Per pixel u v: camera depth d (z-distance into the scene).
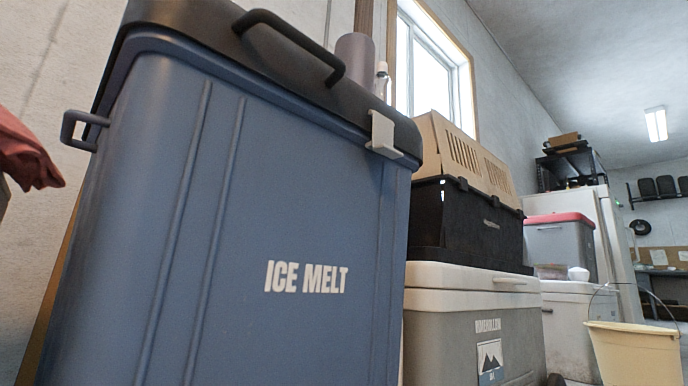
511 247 0.966
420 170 0.761
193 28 0.299
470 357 0.629
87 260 0.259
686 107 4.520
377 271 0.459
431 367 0.550
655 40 3.374
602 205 2.375
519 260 1.009
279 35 0.381
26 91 0.716
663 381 1.058
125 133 0.278
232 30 0.329
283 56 0.372
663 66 3.746
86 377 0.232
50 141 0.730
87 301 0.245
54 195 0.719
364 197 0.464
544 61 3.771
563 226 1.959
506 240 0.940
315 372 0.365
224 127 0.326
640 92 4.245
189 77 0.308
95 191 0.335
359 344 0.419
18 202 0.676
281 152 0.372
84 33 0.813
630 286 2.272
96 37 0.830
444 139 0.777
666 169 6.267
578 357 1.378
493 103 3.045
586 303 1.412
